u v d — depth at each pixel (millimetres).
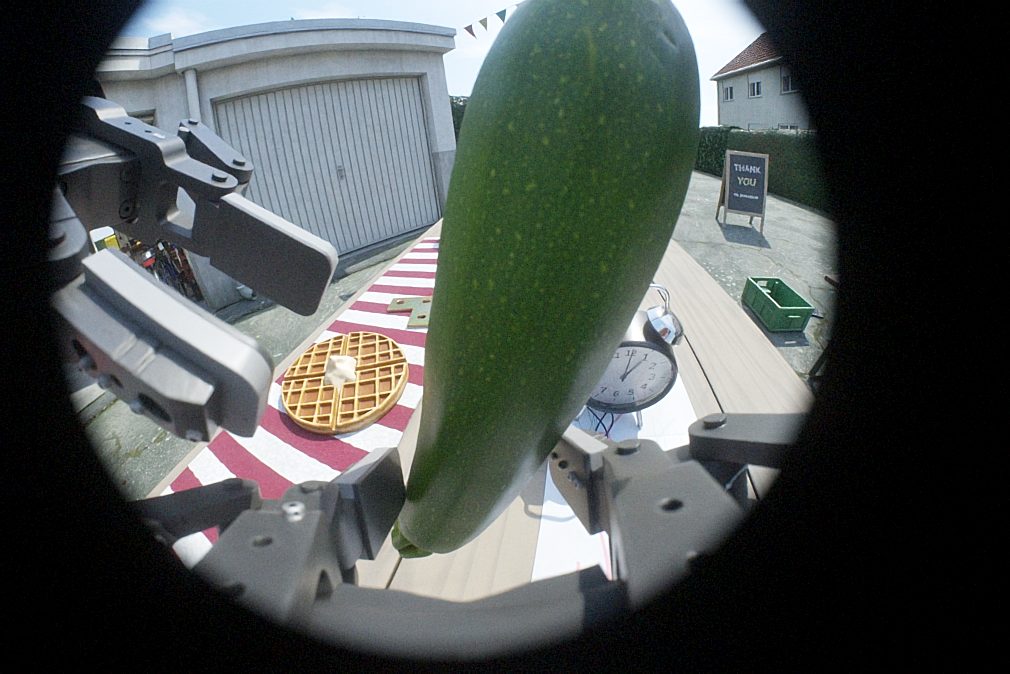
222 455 216
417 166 3463
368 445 243
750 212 2042
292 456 226
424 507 64
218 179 61
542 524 150
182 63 1386
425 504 64
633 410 203
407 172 3418
